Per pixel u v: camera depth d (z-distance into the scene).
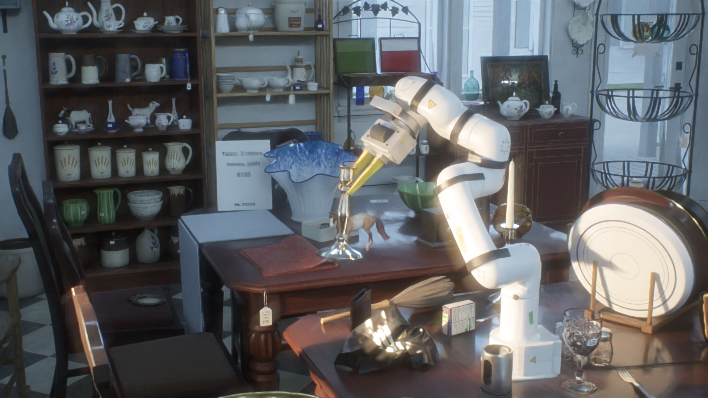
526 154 5.405
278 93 4.938
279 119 5.300
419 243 2.874
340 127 5.449
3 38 4.673
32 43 4.728
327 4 5.011
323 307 2.613
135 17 4.855
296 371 3.709
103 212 4.787
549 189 5.518
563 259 2.789
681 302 2.059
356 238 2.960
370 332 1.938
